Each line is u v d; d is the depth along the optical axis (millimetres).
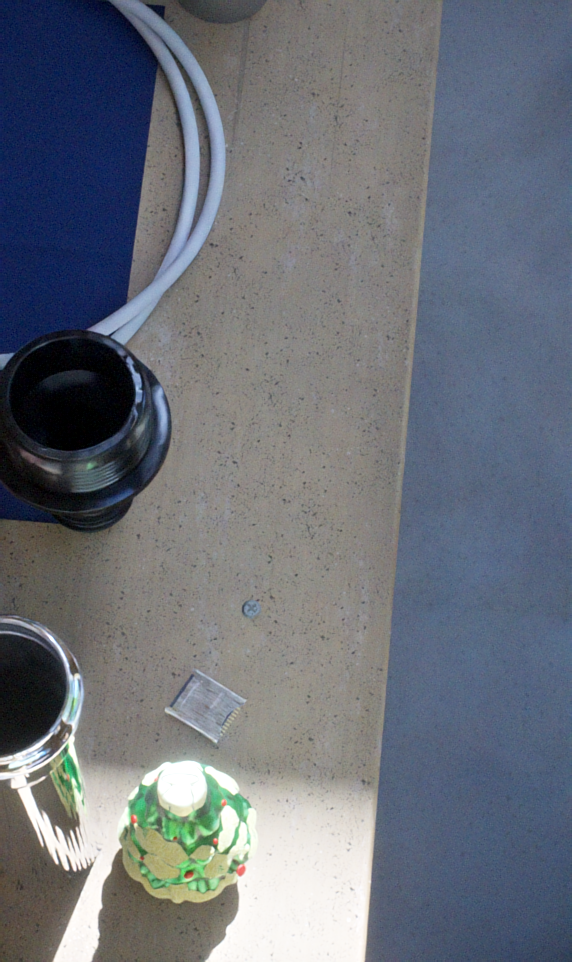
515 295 1729
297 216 755
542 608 1638
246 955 666
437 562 1650
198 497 718
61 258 749
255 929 669
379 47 779
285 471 722
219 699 692
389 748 1599
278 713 693
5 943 667
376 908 1559
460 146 1776
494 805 1585
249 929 669
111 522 709
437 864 1570
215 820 635
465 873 1568
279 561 711
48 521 715
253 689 696
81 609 705
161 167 762
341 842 678
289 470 722
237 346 738
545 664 1622
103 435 695
